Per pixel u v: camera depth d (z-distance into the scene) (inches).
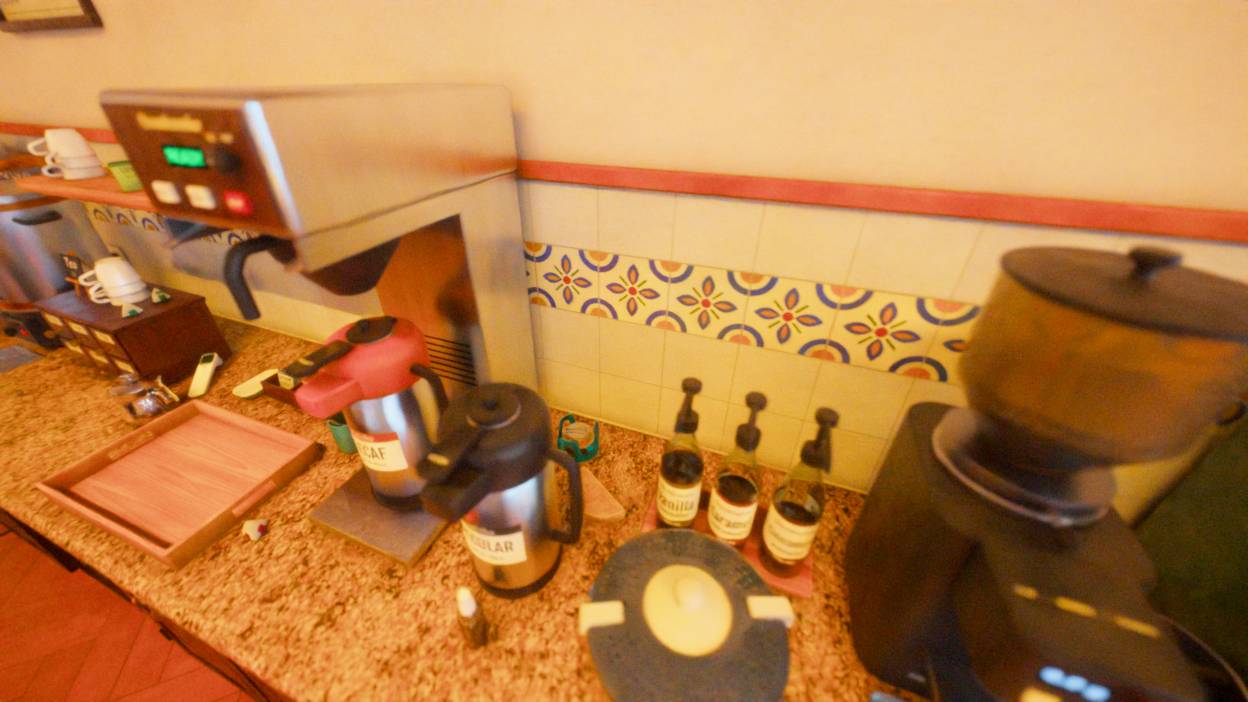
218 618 27.63
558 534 27.83
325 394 25.59
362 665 25.42
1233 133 19.82
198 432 41.55
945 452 21.09
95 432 42.00
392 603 28.40
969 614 17.47
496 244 31.92
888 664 23.41
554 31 28.45
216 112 16.43
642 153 30.06
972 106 22.66
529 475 23.63
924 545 19.89
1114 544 17.64
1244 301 14.14
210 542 31.83
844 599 28.60
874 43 22.92
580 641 26.49
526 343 38.96
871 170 25.61
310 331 55.59
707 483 36.71
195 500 34.91
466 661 25.59
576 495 24.69
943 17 21.52
